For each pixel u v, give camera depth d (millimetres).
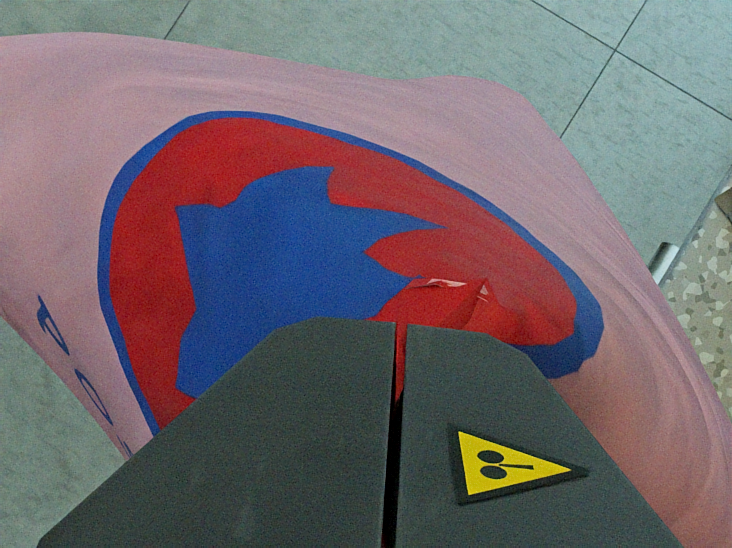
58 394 1477
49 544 192
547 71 1509
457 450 215
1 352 1483
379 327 242
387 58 1513
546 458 215
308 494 204
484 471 211
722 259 564
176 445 212
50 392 1477
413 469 211
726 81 1505
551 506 207
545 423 224
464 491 207
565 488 210
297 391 225
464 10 1518
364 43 1516
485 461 213
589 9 1516
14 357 1482
